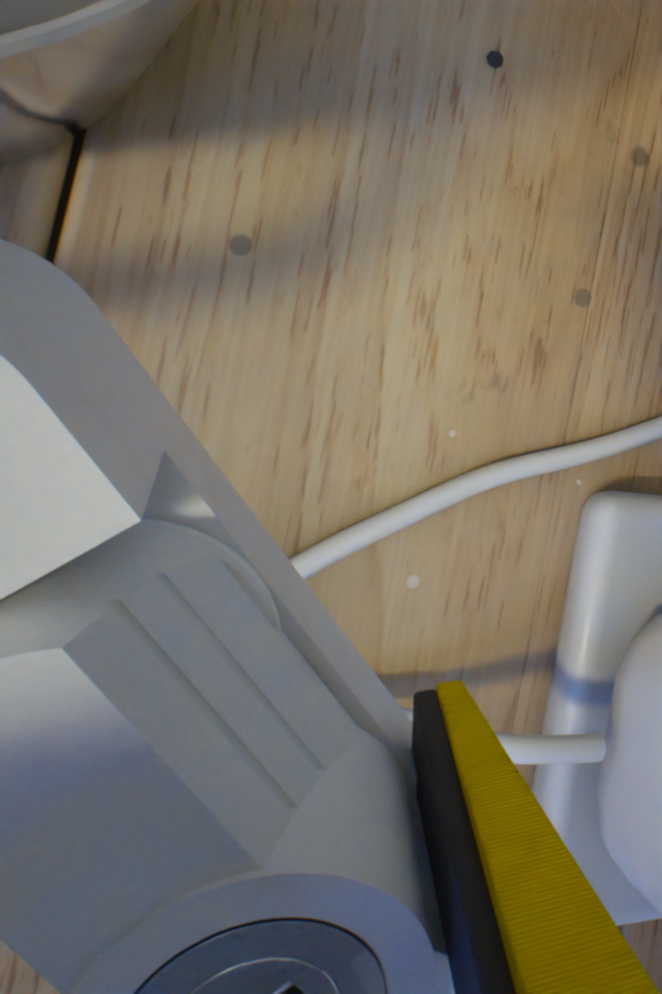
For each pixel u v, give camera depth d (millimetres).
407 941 66
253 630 71
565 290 231
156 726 59
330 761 73
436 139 215
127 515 60
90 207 181
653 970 242
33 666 55
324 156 203
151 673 60
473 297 219
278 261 198
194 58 190
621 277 239
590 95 236
